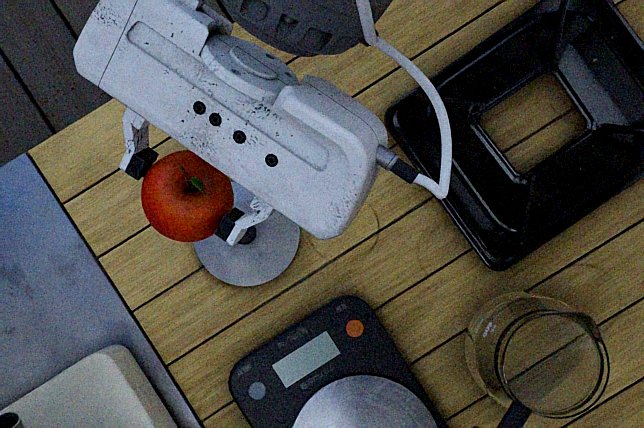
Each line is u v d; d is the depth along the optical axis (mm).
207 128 529
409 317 813
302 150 516
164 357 814
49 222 819
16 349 815
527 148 817
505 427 702
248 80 501
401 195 817
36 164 831
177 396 812
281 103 503
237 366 792
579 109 802
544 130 818
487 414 809
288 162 519
